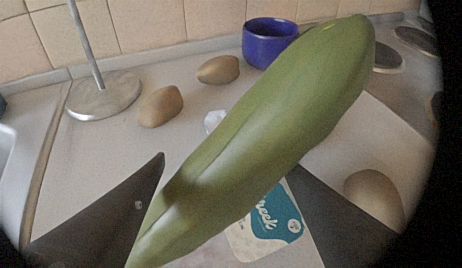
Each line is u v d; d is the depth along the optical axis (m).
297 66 0.070
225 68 0.370
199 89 0.394
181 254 0.091
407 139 0.268
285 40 0.364
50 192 0.241
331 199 0.066
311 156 0.265
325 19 0.581
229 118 0.084
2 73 0.395
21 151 0.293
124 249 0.057
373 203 0.167
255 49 0.388
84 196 0.238
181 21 0.463
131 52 0.467
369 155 0.257
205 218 0.081
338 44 0.066
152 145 0.296
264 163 0.073
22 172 0.263
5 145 0.361
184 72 0.445
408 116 0.303
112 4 0.401
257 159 0.073
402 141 0.267
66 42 0.410
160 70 0.457
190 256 0.187
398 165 0.239
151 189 0.085
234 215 0.080
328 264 0.053
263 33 0.464
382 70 0.405
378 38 0.538
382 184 0.177
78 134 0.319
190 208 0.082
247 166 0.074
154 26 0.451
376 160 0.250
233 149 0.076
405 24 0.630
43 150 0.294
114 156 0.283
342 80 0.065
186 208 0.082
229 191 0.077
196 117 0.335
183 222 0.083
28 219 0.211
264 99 0.074
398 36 0.535
